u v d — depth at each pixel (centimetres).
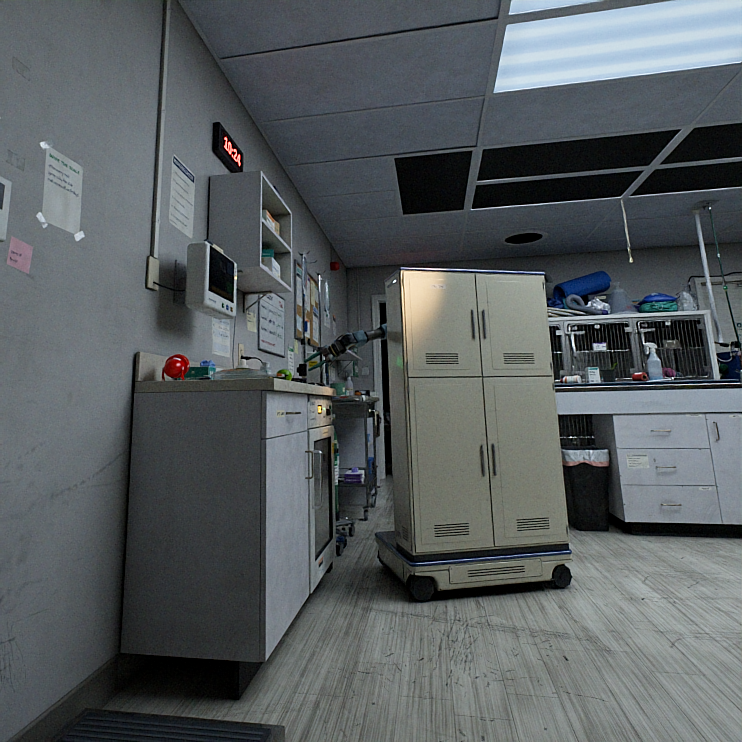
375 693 151.5
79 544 143.8
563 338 519.1
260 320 306.9
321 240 509.5
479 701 146.5
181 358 181.7
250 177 241.9
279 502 171.6
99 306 158.6
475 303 250.2
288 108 307.1
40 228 135.7
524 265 619.1
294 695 151.2
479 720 137.8
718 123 331.5
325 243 529.3
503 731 133.1
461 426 236.8
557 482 240.6
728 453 320.0
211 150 251.0
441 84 286.7
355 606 217.7
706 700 145.8
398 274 248.2
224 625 153.9
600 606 212.8
